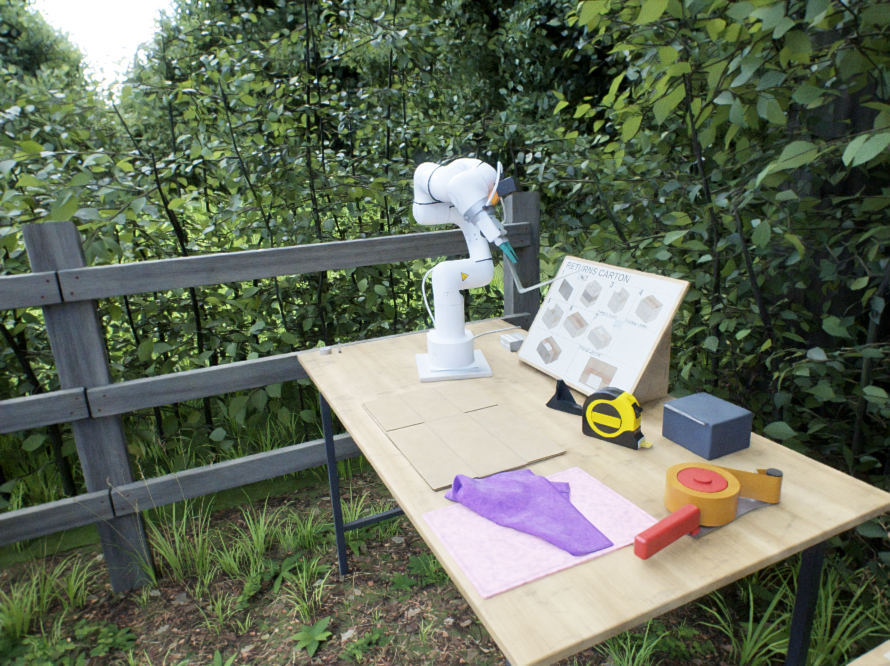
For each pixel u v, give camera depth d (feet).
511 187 4.324
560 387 4.376
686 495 2.953
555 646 2.296
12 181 45.537
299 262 6.150
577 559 2.758
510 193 4.375
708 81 5.632
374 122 10.250
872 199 4.722
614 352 4.449
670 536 2.755
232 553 6.613
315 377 5.281
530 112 25.541
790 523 2.963
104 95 45.692
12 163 5.652
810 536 2.860
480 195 4.428
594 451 3.758
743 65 5.046
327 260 6.269
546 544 2.873
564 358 4.879
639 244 6.902
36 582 5.973
